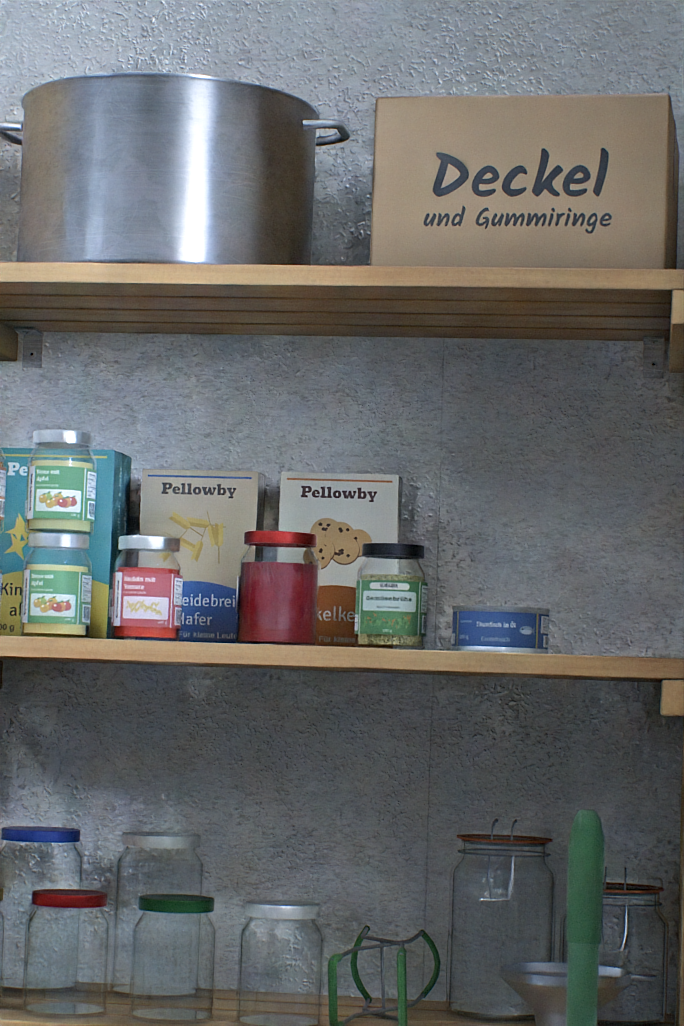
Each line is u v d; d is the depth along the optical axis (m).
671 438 2.292
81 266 2.077
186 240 2.075
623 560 2.288
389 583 2.038
